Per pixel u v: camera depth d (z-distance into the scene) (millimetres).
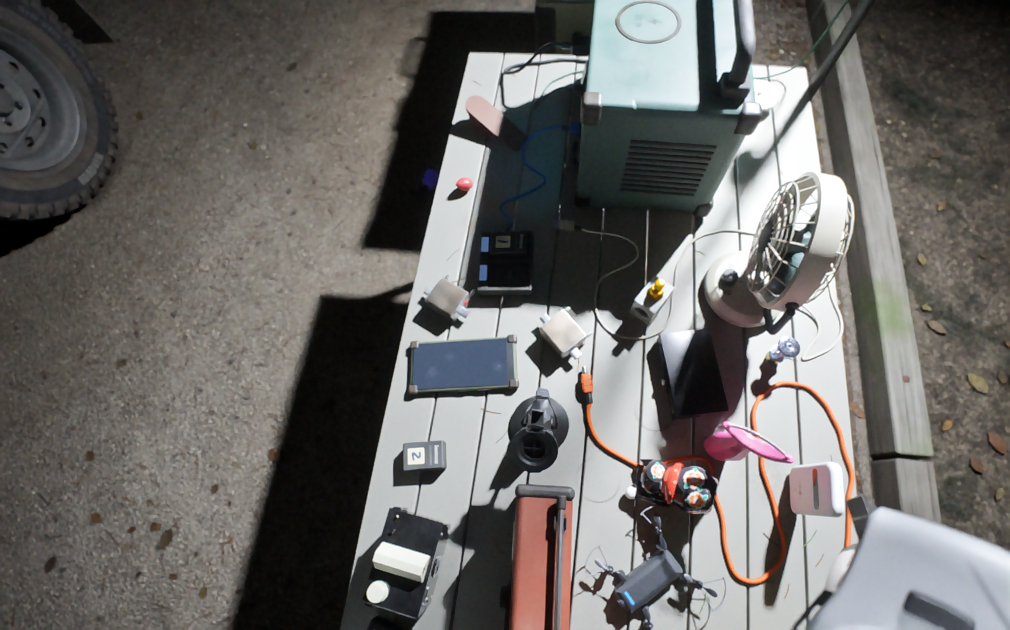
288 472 1336
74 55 1587
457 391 643
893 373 1193
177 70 1996
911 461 1123
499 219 735
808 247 454
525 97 821
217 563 1260
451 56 1878
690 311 658
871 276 1303
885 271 1295
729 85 502
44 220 1753
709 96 520
